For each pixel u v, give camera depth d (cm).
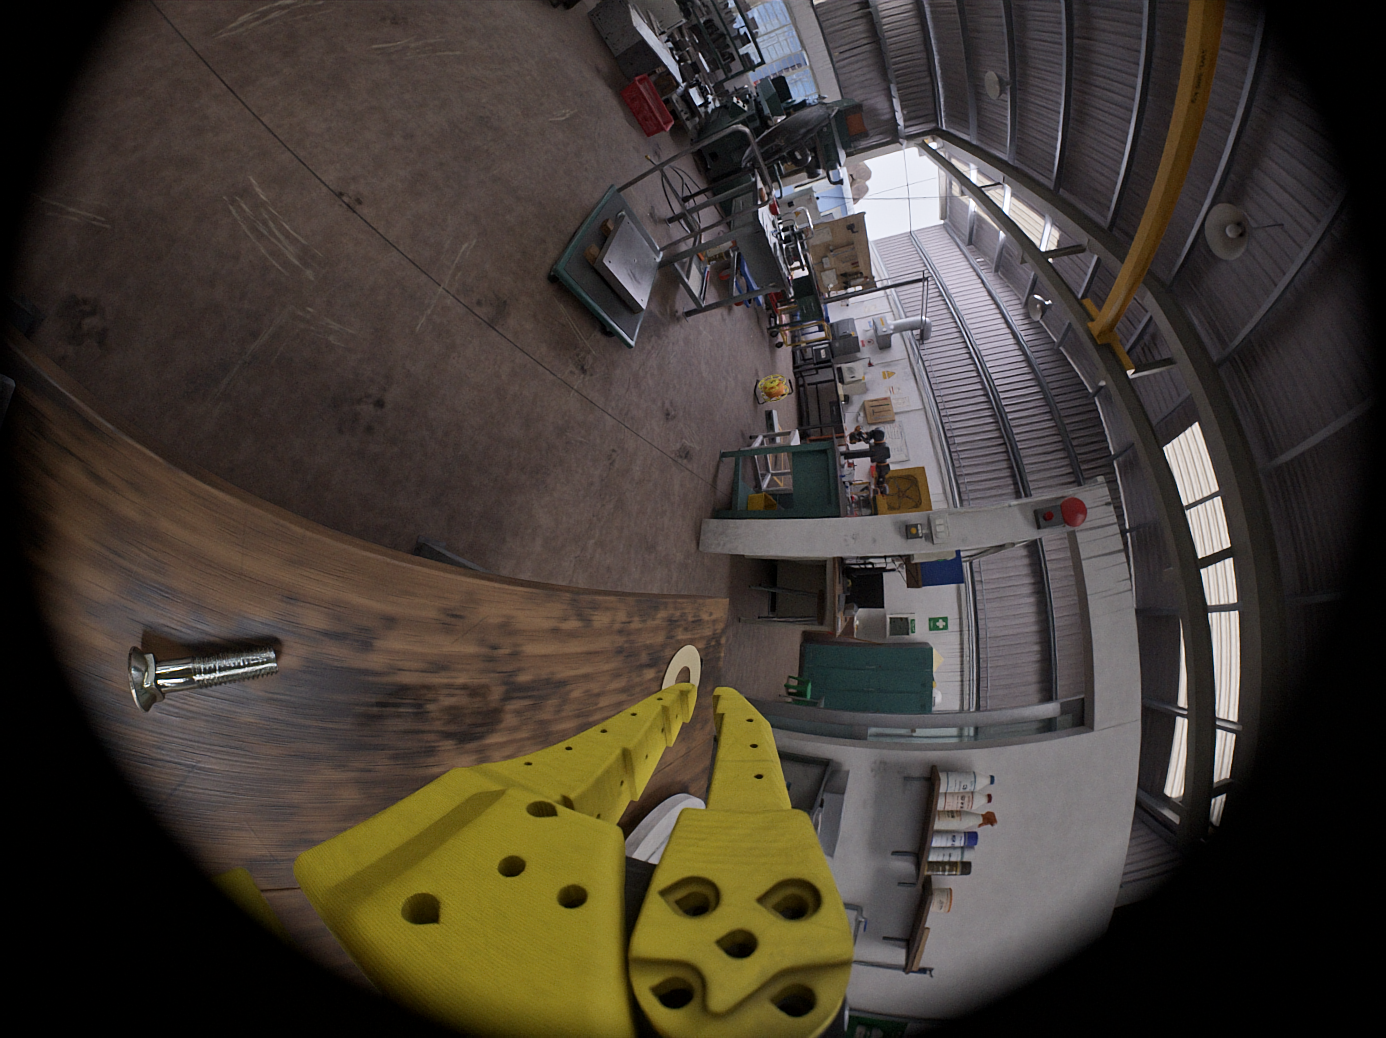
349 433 56.4
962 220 619.6
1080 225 257.3
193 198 22.2
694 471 199.9
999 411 431.1
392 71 61.7
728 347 297.3
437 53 75.1
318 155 47.9
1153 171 131.9
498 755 10.4
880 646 327.6
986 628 284.7
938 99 459.2
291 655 5.4
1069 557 274.5
